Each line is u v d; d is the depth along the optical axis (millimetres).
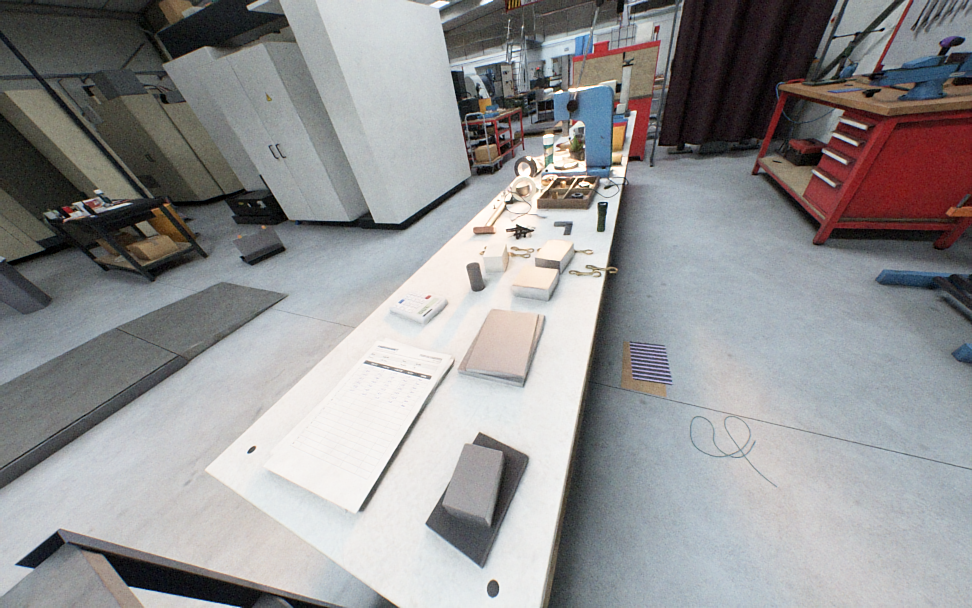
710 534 960
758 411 1252
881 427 1136
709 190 3239
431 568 355
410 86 3359
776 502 1001
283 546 1111
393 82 3124
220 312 2561
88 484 1445
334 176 3518
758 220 2552
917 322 1490
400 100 3245
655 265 2235
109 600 321
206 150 6760
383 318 786
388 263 2952
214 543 1154
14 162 4455
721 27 3324
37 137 4326
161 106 6077
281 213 4748
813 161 2846
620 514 1038
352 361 669
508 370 548
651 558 935
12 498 1445
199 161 6709
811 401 1253
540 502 393
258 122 3340
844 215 2016
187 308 2703
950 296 1591
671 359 1530
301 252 3554
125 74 5637
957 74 1561
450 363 601
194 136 6549
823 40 3905
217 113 4341
